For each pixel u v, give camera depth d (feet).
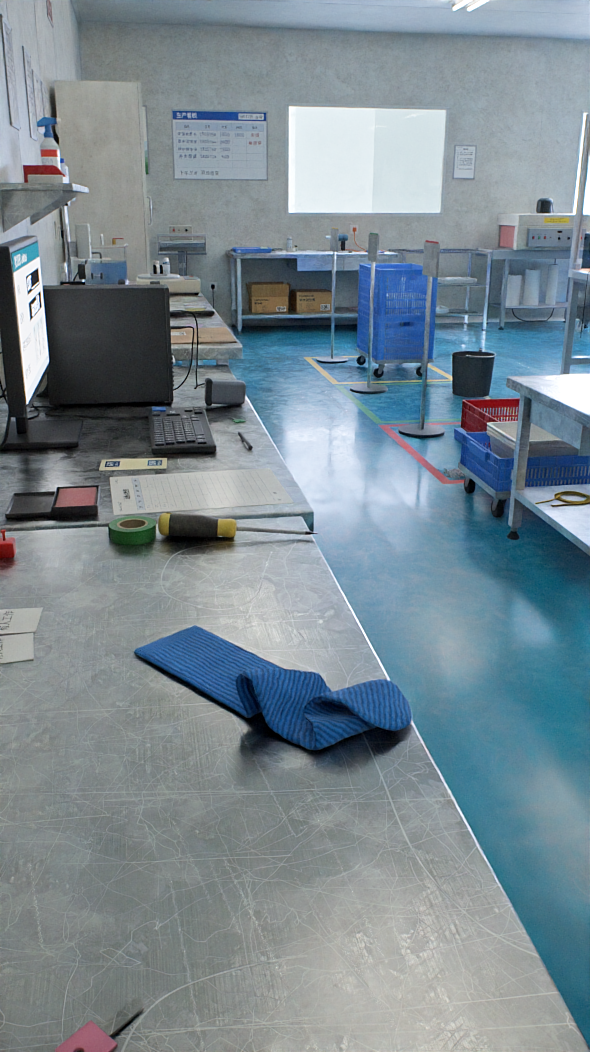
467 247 30.683
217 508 4.794
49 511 4.647
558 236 28.684
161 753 2.391
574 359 19.981
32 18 12.850
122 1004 1.645
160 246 27.913
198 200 28.673
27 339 5.558
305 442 15.728
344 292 30.480
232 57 27.442
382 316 20.891
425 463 14.504
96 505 4.676
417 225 30.138
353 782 2.276
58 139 16.489
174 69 27.279
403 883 1.940
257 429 6.450
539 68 29.101
